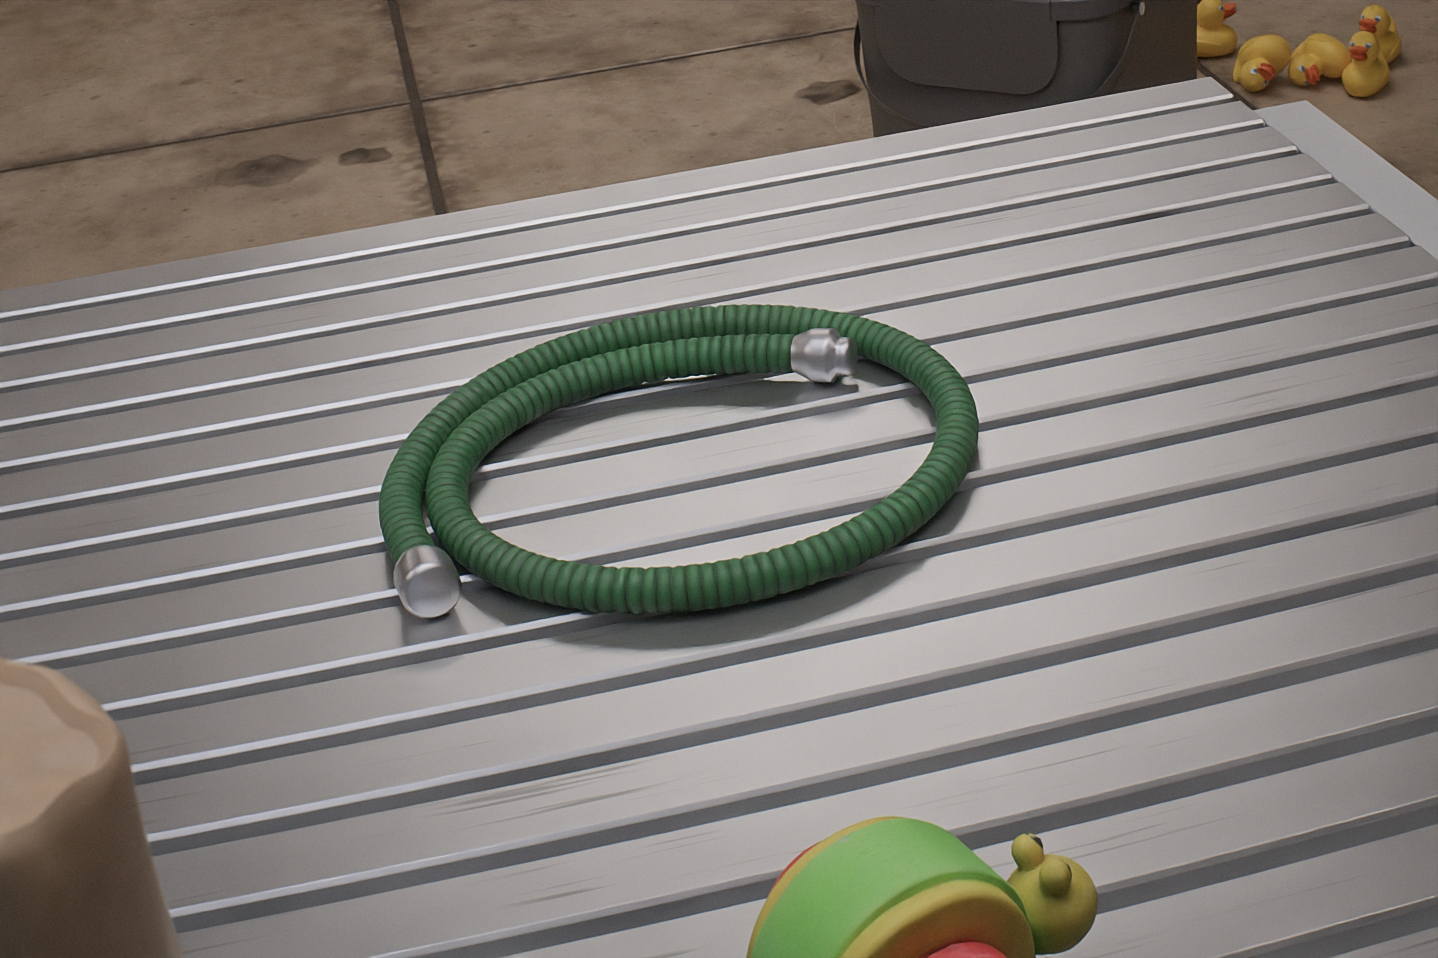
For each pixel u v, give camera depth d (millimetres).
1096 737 670
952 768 663
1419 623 705
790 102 3398
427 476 843
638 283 1002
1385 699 671
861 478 827
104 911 198
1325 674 697
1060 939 556
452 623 762
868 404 889
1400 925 586
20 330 1015
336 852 651
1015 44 2708
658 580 749
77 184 3360
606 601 751
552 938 616
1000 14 2705
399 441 891
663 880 628
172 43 3957
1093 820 634
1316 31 3460
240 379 950
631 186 1107
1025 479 814
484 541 781
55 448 905
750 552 787
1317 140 1084
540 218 1081
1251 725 667
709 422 878
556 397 890
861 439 854
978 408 867
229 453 889
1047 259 985
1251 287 939
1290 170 1047
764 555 755
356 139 3428
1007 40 2712
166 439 909
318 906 629
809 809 652
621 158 3254
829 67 3523
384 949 610
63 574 812
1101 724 683
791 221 1049
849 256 1008
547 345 919
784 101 3405
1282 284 939
